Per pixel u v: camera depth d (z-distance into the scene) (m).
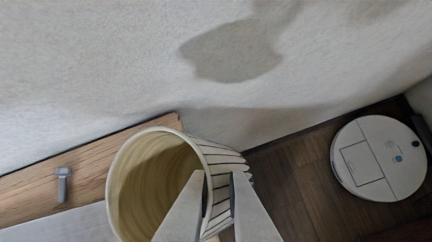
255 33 0.283
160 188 0.234
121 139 0.399
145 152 0.204
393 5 0.325
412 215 0.955
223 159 0.184
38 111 0.283
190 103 0.406
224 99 0.439
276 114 0.656
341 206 0.996
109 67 0.253
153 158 0.217
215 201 0.152
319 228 0.988
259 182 1.060
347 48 0.407
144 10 0.201
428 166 0.950
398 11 0.345
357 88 0.684
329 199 1.008
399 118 1.045
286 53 0.353
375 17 0.340
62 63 0.225
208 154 0.164
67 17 0.183
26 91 0.244
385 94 0.911
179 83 0.333
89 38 0.209
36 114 0.287
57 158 0.407
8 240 0.361
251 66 0.355
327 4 0.276
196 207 0.129
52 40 0.198
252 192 0.144
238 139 0.792
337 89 0.625
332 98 0.697
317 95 0.615
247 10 0.242
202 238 0.153
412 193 0.899
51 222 0.359
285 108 0.630
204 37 0.259
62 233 0.353
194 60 0.293
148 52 0.252
